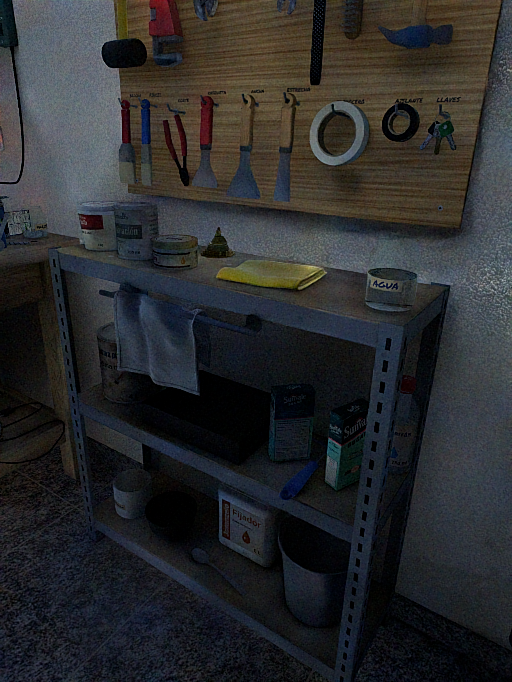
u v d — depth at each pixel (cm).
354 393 117.4
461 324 98.2
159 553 136.2
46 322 157.5
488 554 110.6
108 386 131.4
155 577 140.8
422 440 111.1
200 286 94.6
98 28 126.8
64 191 154.7
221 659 119.1
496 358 96.4
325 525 95.6
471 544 112.3
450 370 102.4
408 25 84.6
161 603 133.0
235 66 105.2
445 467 109.9
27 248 137.7
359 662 110.1
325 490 100.8
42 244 141.5
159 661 118.4
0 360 214.1
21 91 151.4
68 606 131.6
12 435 162.3
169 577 140.9
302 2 93.3
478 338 97.2
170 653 120.2
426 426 109.4
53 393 169.0
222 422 116.9
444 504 113.0
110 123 134.7
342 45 91.7
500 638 115.7
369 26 88.1
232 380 132.5
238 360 135.2
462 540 113.3
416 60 85.6
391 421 81.1
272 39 98.8
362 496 88.0
